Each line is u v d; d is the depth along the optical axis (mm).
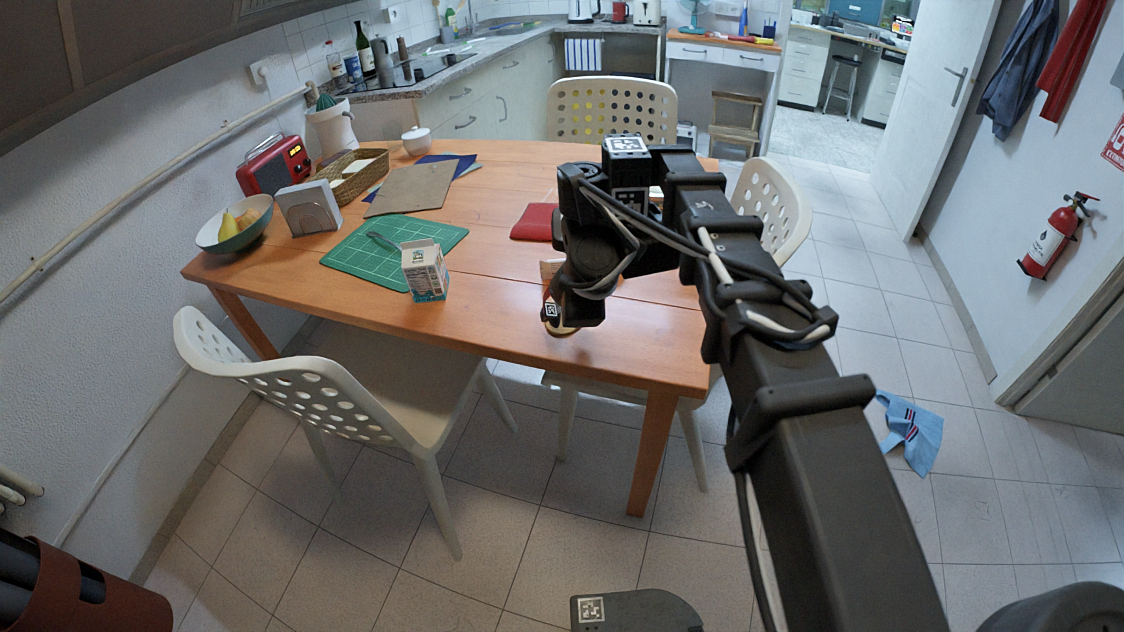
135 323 899
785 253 619
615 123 1472
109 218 766
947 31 1455
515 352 649
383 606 953
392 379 984
